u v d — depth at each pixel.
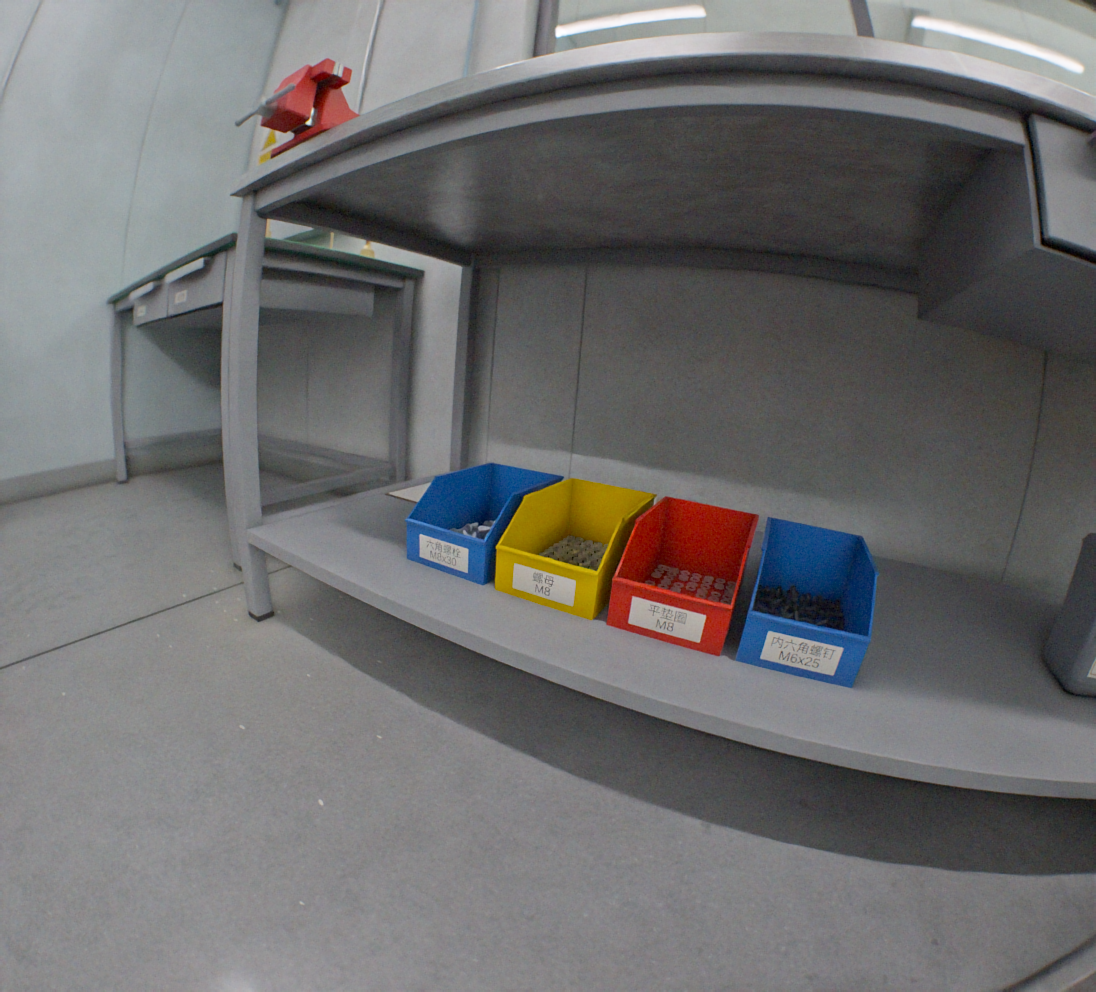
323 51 1.474
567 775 0.583
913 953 0.246
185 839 0.370
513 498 0.727
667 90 0.347
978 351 0.740
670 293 1.071
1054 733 0.305
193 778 0.462
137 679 0.608
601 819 0.509
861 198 0.506
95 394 1.507
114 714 0.517
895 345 0.841
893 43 0.214
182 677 0.648
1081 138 0.153
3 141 0.762
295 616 0.906
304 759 0.549
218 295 0.926
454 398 1.344
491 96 0.418
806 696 0.456
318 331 1.693
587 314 1.183
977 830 0.377
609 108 0.377
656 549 0.772
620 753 0.628
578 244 1.066
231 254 0.879
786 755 0.606
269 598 0.878
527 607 0.643
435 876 0.410
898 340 0.835
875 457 0.909
